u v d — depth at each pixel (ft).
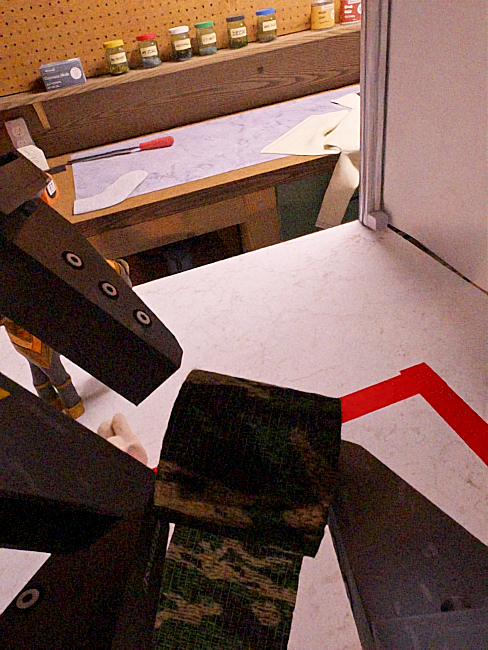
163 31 4.667
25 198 0.489
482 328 2.101
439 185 2.419
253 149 4.175
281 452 0.439
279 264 2.789
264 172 3.719
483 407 1.764
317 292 2.507
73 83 4.426
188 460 0.444
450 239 2.456
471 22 1.911
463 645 0.272
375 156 2.766
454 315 2.198
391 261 2.636
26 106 4.669
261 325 2.355
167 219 3.825
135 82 4.846
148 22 4.588
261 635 0.547
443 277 2.445
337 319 2.303
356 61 5.416
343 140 3.864
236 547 0.571
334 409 0.481
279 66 5.189
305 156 3.856
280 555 0.566
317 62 5.289
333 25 4.868
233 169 3.851
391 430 1.744
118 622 0.356
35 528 0.375
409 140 2.545
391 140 2.677
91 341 0.520
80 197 3.867
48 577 0.409
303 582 1.372
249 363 2.148
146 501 0.378
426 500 0.414
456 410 1.771
